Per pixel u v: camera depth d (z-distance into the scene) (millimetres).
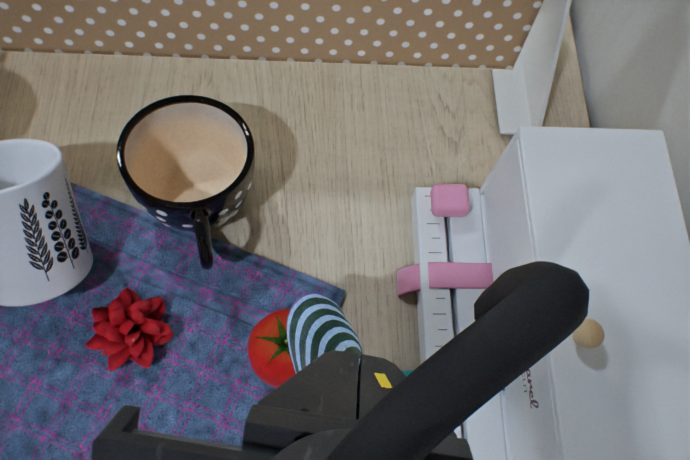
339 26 488
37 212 400
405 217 529
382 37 500
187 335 473
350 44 506
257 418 185
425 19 484
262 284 493
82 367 458
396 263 513
